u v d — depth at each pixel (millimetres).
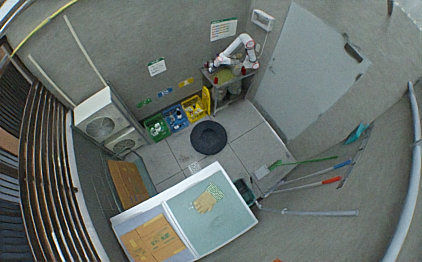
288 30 1337
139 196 1843
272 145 2489
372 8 406
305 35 1191
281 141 2519
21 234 515
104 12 823
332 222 447
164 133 2362
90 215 875
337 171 857
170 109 2495
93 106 1296
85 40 905
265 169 2307
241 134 2565
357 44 737
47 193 561
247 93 2668
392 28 339
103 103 1311
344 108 1180
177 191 1207
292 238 577
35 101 697
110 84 1409
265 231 876
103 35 992
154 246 962
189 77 2184
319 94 1425
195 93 2597
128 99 1833
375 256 124
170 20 1274
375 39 547
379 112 790
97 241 776
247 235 1001
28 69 611
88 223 831
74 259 447
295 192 1208
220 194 1157
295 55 1459
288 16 1217
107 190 1394
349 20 675
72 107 1266
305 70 1446
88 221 838
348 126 1206
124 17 981
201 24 1506
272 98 2237
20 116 1307
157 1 1022
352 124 1147
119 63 1347
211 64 1928
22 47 436
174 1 1106
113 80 1462
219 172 1268
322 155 1571
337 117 1311
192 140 2329
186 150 2423
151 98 2087
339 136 1370
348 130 1222
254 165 2338
